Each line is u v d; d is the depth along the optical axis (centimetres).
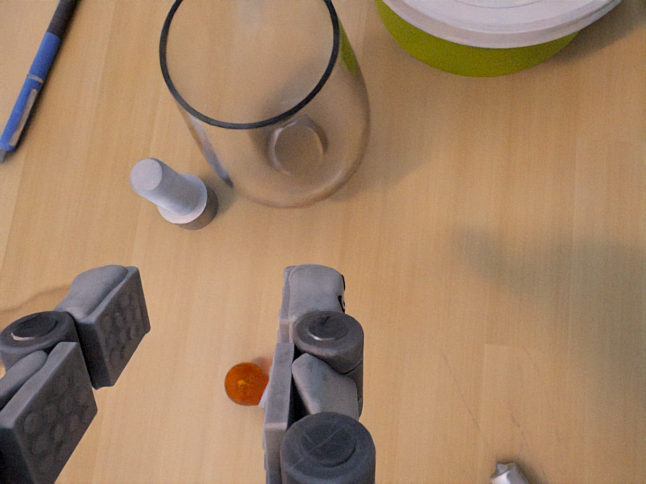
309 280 10.7
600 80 29.7
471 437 27.4
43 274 32.1
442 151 30.2
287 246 30.4
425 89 30.9
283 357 8.7
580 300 27.8
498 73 30.1
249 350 29.7
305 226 30.5
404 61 31.4
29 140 33.8
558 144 29.4
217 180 31.7
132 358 30.5
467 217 29.4
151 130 32.8
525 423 27.2
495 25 24.6
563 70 30.1
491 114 30.2
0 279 32.4
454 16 26.2
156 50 33.7
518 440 27.1
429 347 28.4
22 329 9.5
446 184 29.8
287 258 30.3
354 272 29.7
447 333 28.4
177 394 29.8
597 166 28.9
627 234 28.1
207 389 29.6
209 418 29.3
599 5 24.1
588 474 26.4
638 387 26.8
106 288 10.8
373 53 31.8
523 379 27.5
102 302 10.5
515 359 27.8
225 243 30.9
